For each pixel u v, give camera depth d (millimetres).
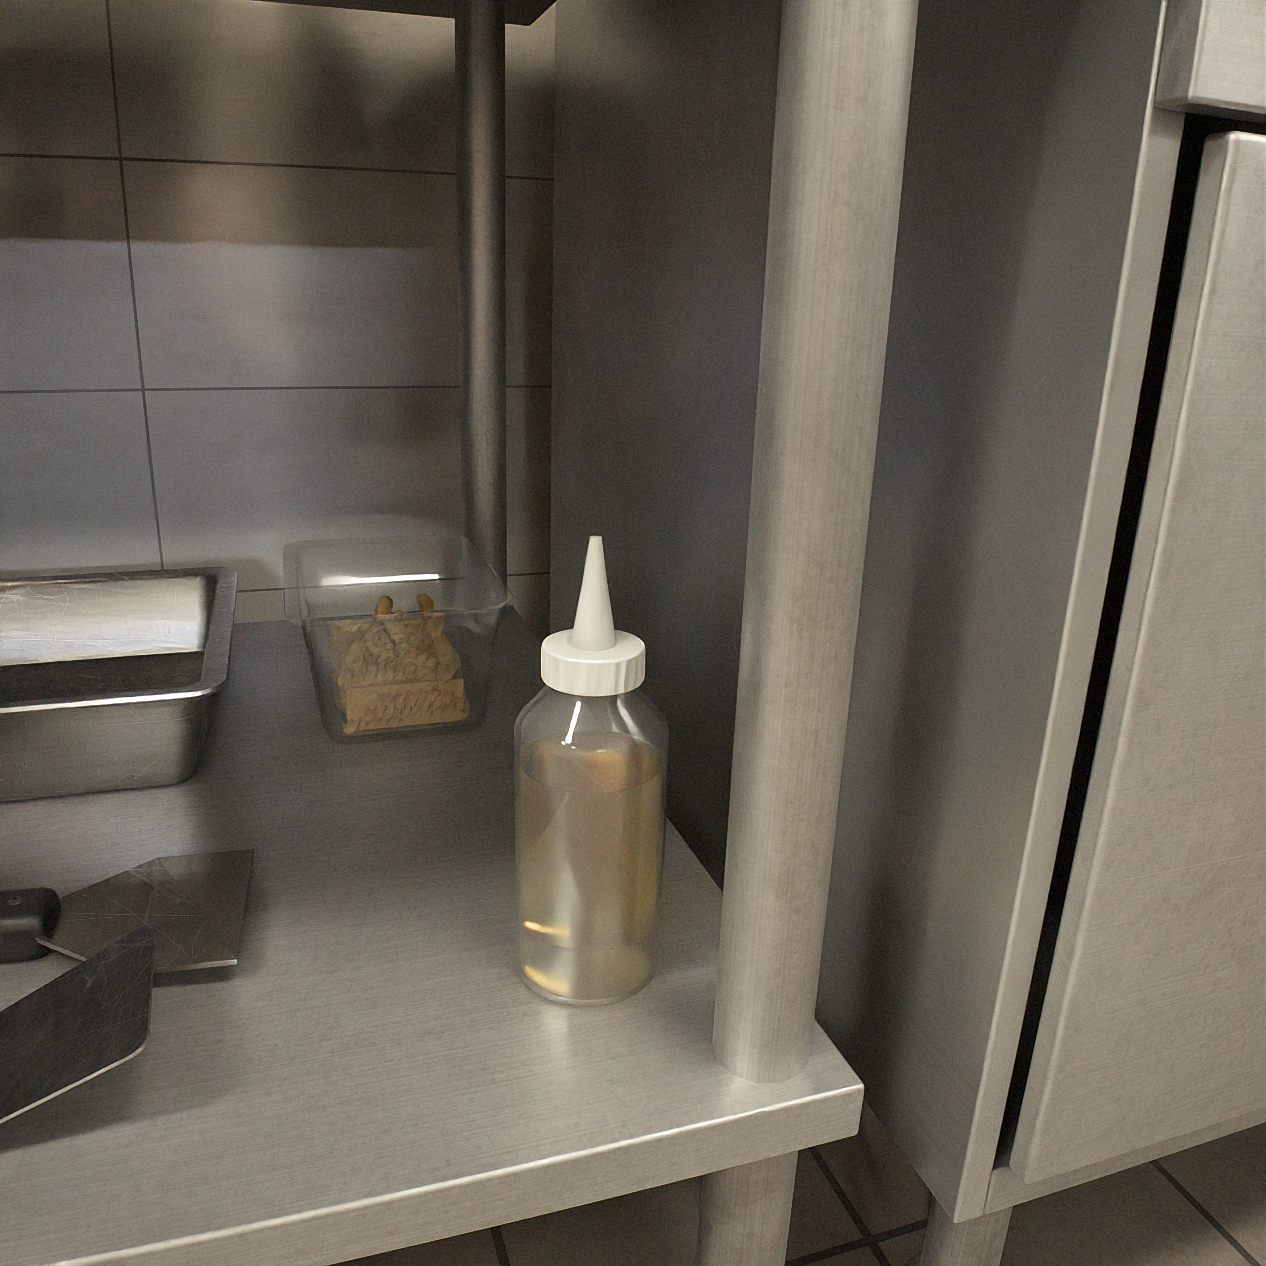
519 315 1034
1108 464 321
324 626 861
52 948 424
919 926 432
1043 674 349
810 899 360
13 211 867
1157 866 366
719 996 387
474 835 548
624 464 761
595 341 806
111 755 565
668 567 689
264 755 629
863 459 313
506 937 463
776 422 311
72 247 890
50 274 891
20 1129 346
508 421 1064
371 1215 328
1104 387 312
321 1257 327
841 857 492
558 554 966
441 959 447
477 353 811
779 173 293
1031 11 327
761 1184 399
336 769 615
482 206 777
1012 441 355
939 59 374
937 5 372
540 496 1100
